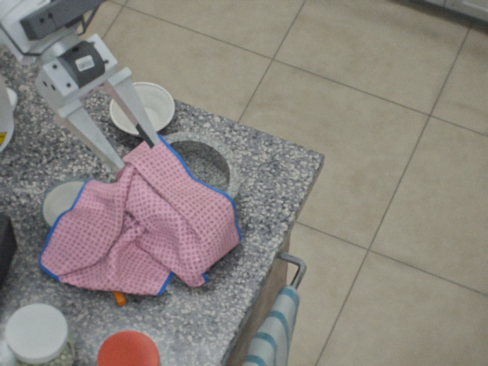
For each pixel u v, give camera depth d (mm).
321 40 3303
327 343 2851
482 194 3063
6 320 1952
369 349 2844
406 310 2896
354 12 3354
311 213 3028
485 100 3209
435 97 3212
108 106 2166
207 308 1968
